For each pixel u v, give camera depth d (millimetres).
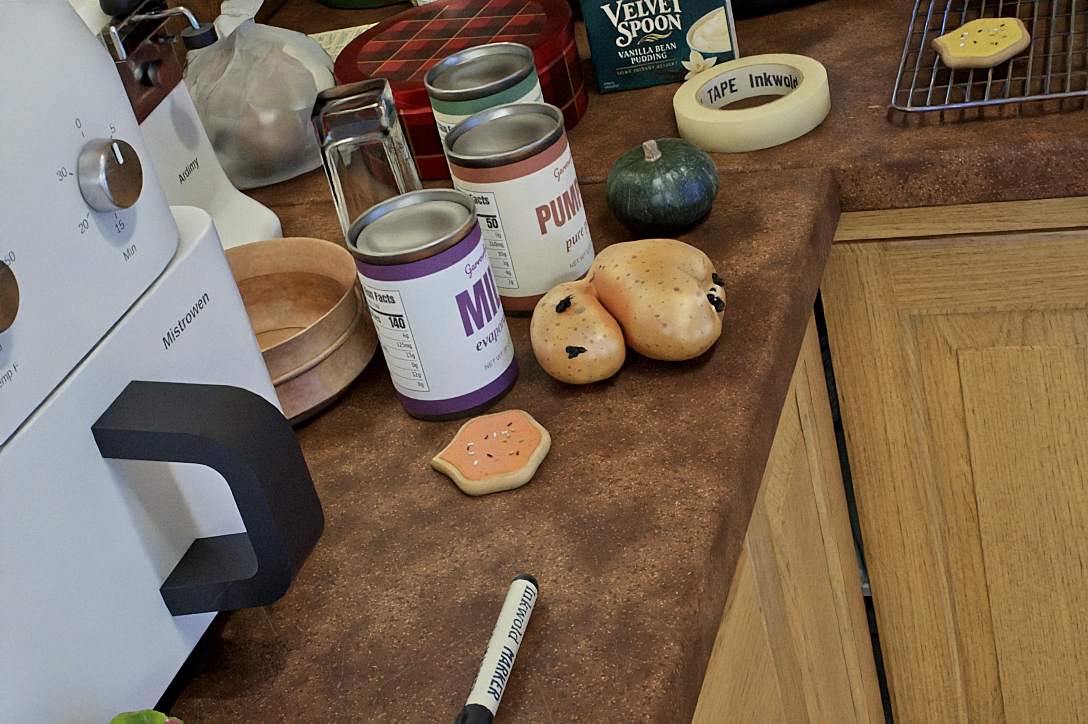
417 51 1298
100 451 749
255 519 744
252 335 873
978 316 1233
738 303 1020
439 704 781
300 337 986
